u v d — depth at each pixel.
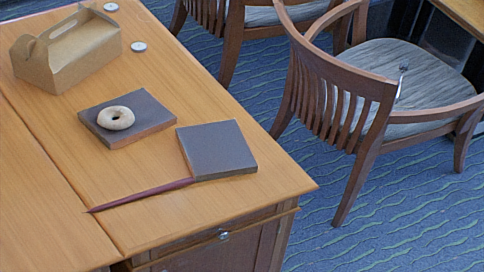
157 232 2.011
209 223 2.038
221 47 3.535
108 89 2.308
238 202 2.080
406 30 3.509
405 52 2.889
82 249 1.971
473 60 3.232
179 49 2.423
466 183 3.122
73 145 2.174
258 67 3.467
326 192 3.064
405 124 2.678
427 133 2.727
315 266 2.858
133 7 2.532
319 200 3.039
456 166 3.105
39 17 2.484
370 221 2.989
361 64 2.839
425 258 2.899
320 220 2.982
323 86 2.517
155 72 2.359
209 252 2.242
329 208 3.018
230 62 3.110
